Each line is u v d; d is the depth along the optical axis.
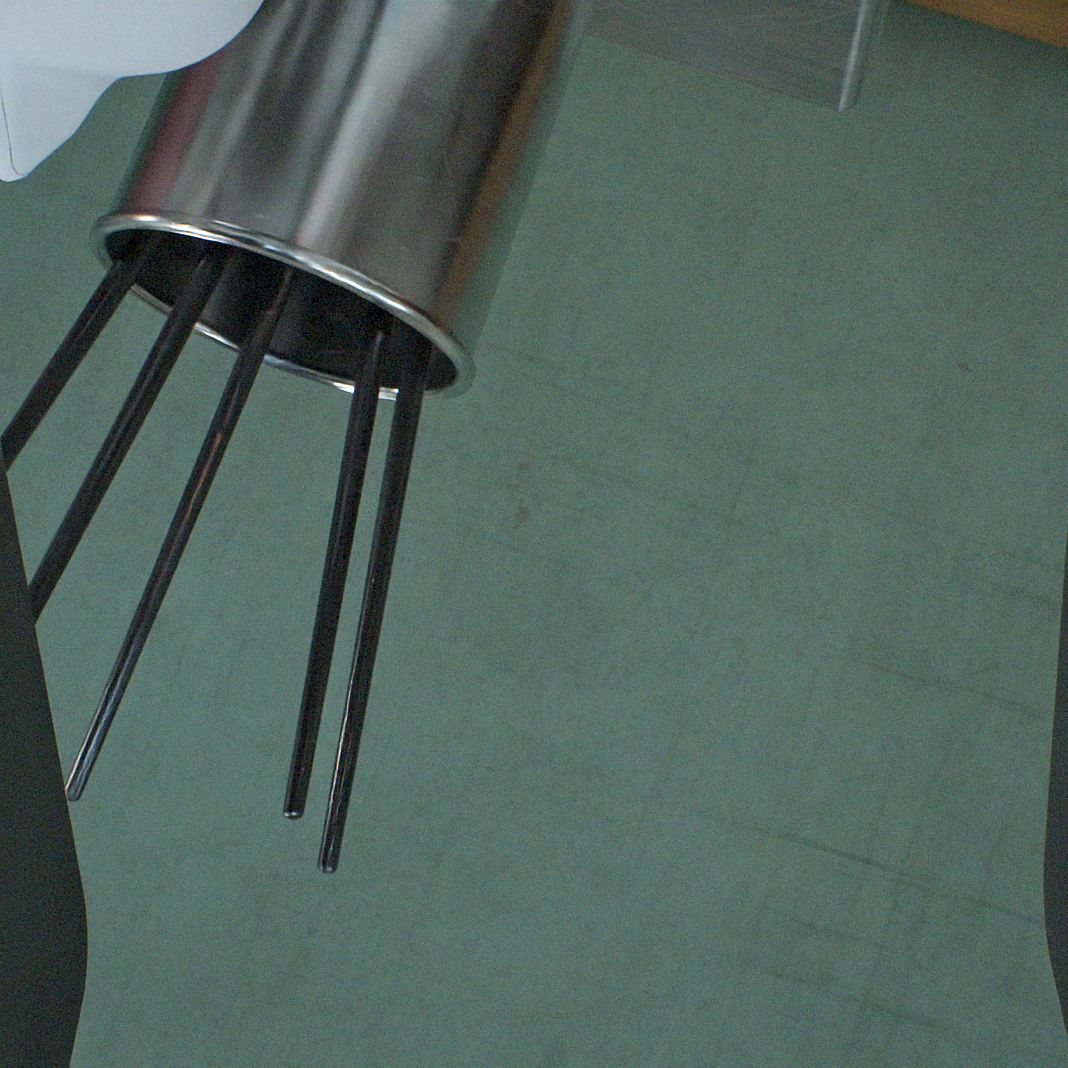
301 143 0.571
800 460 1.279
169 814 1.247
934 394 1.285
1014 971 1.220
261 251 0.565
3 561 0.104
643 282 1.302
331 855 0.599
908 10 1.331
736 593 1.264
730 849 1.236
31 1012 0.106
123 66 0.497
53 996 0.110
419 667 1.260
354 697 0.603
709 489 1.277
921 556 1.266
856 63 0.688
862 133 1.317
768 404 1.286
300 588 1.271
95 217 1.318
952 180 1.310
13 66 0.500
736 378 1.289
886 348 1.291
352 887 1.237
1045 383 1.284
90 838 1.246
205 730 1.256
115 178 1.323
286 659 1.263
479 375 1.293
